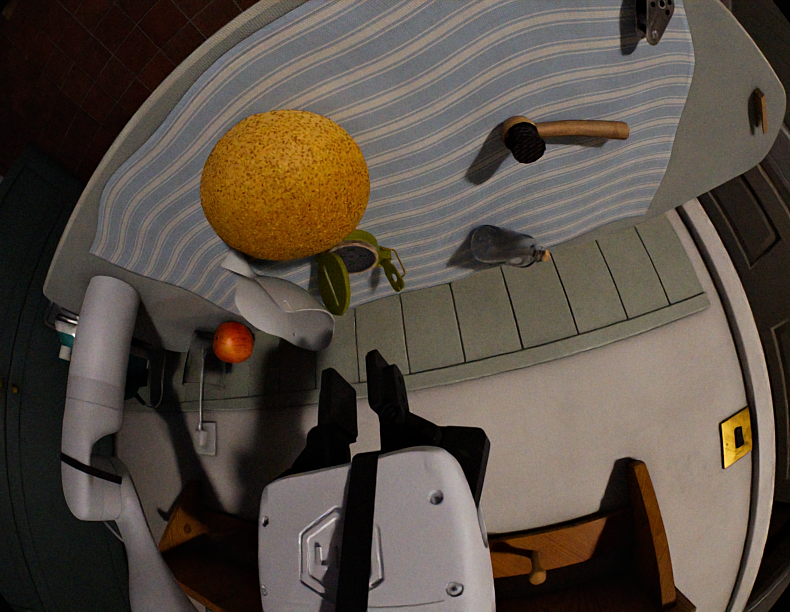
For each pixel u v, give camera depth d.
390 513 0.090
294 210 0.164
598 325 0.400
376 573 0.074
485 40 0.128
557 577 0.274
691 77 0.104
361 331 0.557
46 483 0.404
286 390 0.572
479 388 0.447
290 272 0.346
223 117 0.156
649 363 0.348
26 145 0.469
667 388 0.320
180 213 0.226
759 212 0.502
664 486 0.263
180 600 0.151
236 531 0.469
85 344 0.235
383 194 0.251
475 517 0.089
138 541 0.184
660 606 0.100
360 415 0.503
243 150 0.139
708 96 0.113
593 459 0.336
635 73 0.126
